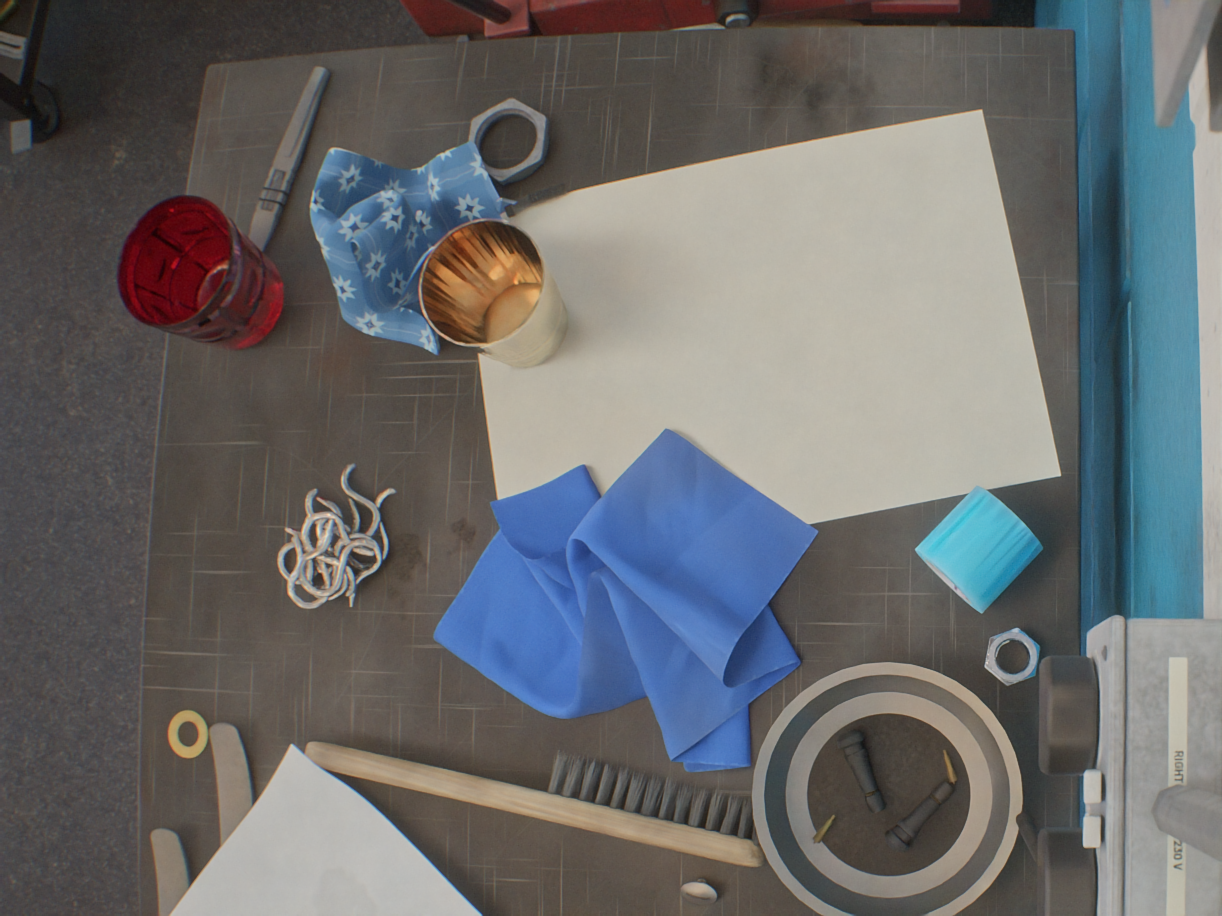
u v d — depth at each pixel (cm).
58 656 173.1
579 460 84.5
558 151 86.6
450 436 84.7
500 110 85.5
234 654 83.2
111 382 177.2
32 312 178.4
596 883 81.8
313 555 80.7
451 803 82.3
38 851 170.2
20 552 174.7
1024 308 85.4
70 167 180.8
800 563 83.8
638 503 82.2
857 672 79.2
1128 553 85.9
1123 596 88.1
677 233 86.0
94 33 183.2
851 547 83.9
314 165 86.7
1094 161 106.1
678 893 81.7
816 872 80.1
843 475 84.3
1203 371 60.3
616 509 81.6
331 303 85.6
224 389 85.1
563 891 81.7
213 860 80.7
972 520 79.1
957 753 81.5
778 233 85.9
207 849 81.9
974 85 87.0
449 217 84.9
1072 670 57.2
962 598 83.6
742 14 145.4
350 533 81.9
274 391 85.0
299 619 83.5
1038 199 86.2
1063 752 56.3
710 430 84.6
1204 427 60.1
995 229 85.9
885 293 85.5
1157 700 53.8
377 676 83.1
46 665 173.0
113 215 179.9
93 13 183.6
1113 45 92.2
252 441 84.7
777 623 82.6
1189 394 64.2
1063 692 56.2
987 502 79.2
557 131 86.8
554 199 86.3
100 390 177.1
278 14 183.0
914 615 83.5
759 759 78.6
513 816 82.2
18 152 181.2
